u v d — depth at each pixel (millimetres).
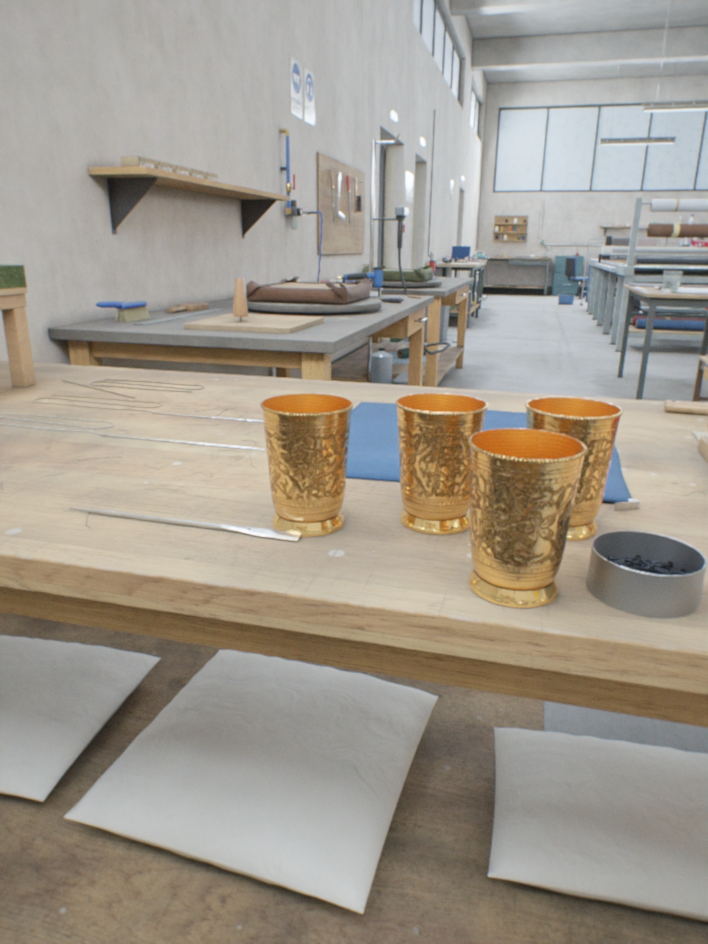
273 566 577
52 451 886
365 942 861
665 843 895
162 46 2644
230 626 615
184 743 1032
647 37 11452
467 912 901
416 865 969
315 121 4435
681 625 494
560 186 15708
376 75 5838
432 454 615
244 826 911
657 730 1245
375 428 1007
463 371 6102
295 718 1078
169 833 927
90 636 1522
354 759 1017
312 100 4335
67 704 1169
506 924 886
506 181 15960
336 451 616
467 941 864
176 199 2847
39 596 662
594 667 486
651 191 15255
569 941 865
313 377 2027
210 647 1486
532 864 896
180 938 863
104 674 1255
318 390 1280
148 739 1065
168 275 2840
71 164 2199
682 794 961
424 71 7948
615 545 573
